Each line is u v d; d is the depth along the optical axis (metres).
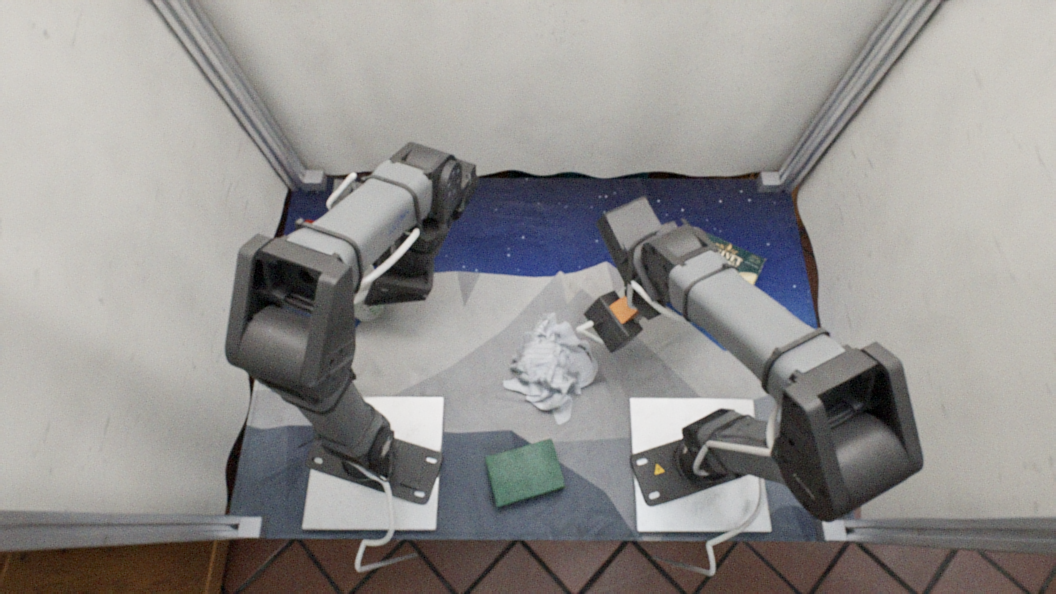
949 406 0.636
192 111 0.731
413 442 0.820
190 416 0.725
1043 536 0.475
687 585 1.403
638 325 0.723
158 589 1.105
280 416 0.850
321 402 0.507
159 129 0.669
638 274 0.632
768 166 1.000
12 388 0.483
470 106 0.844
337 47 0.751
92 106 0.558
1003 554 1.429
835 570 1.416
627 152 0.948
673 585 1.405
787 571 1.415
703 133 0.907
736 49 0.748
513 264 0.945
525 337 0.887
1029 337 0.532
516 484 0.783
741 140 0.918
